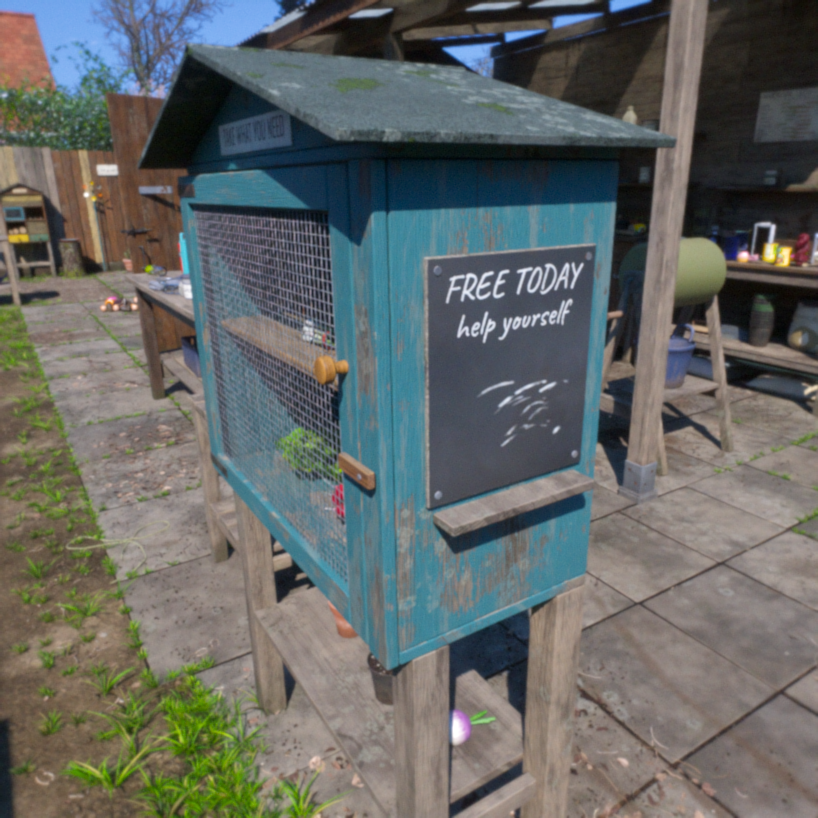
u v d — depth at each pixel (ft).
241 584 7.306
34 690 5.815
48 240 32.740
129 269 35.263
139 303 13.121
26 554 8.032
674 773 4.883
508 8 15.274
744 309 15.292
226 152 3.468
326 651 4.663
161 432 11.911
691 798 4.683
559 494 2.826
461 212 2.357
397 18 11.765
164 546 8.118
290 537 3.554
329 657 4.603
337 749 5.152
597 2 16.872
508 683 5.793
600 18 17.004
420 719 2.962
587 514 3.211
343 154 2.394
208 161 3.794
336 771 4.951
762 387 13.537
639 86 16.554
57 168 33.022
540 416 2.815
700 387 10.322
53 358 17.293
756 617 6.607
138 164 4.150
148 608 6.920
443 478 2.615
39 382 15.201
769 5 13.618
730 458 10.380
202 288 4.284
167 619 6.737
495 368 2.606
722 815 4.554
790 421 11.911
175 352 17.733
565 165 2.554
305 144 2.663
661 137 2.563
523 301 2.590
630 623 6.547
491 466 2.739
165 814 4.645
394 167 2.170
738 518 8.538
